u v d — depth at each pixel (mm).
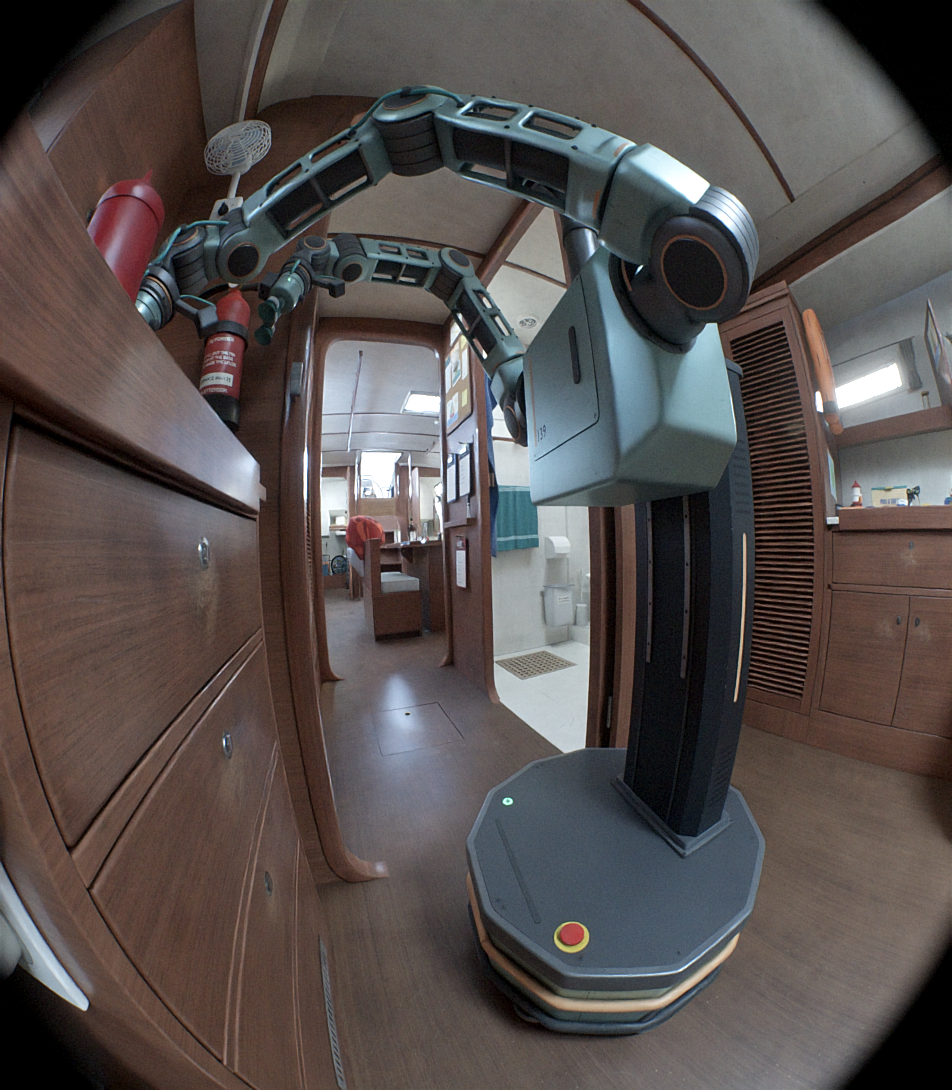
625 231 223
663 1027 222
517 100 656
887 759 401
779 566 960
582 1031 232
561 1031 262
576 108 653
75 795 51
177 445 162
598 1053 220
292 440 596
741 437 377
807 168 387
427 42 426
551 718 1467
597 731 900
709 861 343
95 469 89
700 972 218
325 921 458
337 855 622
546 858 448
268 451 589
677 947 233
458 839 806
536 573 2555
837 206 404
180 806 135
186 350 501
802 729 795
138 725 112
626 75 462
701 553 410
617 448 318
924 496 491
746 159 557
